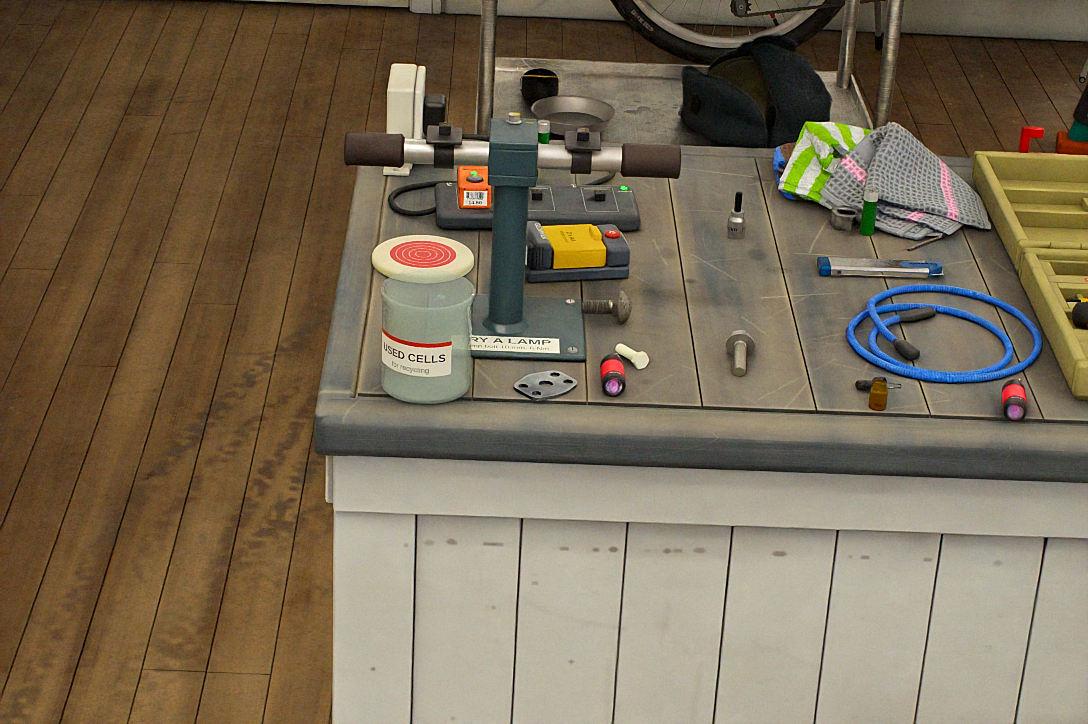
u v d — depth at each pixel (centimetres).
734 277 229.1
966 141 517.5
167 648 321.5
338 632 212.8
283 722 307.1
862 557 210.5
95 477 363.4
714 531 209.2
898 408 205.2
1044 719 218.7
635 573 211.1
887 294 225.9
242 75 533.8
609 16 582.2
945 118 530.4
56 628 324.6
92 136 494.8
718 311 221.7
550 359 210.1
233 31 561.8
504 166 206.5
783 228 240.9
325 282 433.3
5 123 499.2
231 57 544.6
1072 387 208.1
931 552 210.4
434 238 231.9
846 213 242.8
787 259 233.7
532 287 224.7
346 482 204.8
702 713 218.1
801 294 226.2
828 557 210.4
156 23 564.6
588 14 582.0
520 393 204.3
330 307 423.6
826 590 212.0
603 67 404.4
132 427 378.7
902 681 216.7
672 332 217.1
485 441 200.2
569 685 216.5
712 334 217.1
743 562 210.6
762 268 231.4
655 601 212.5
